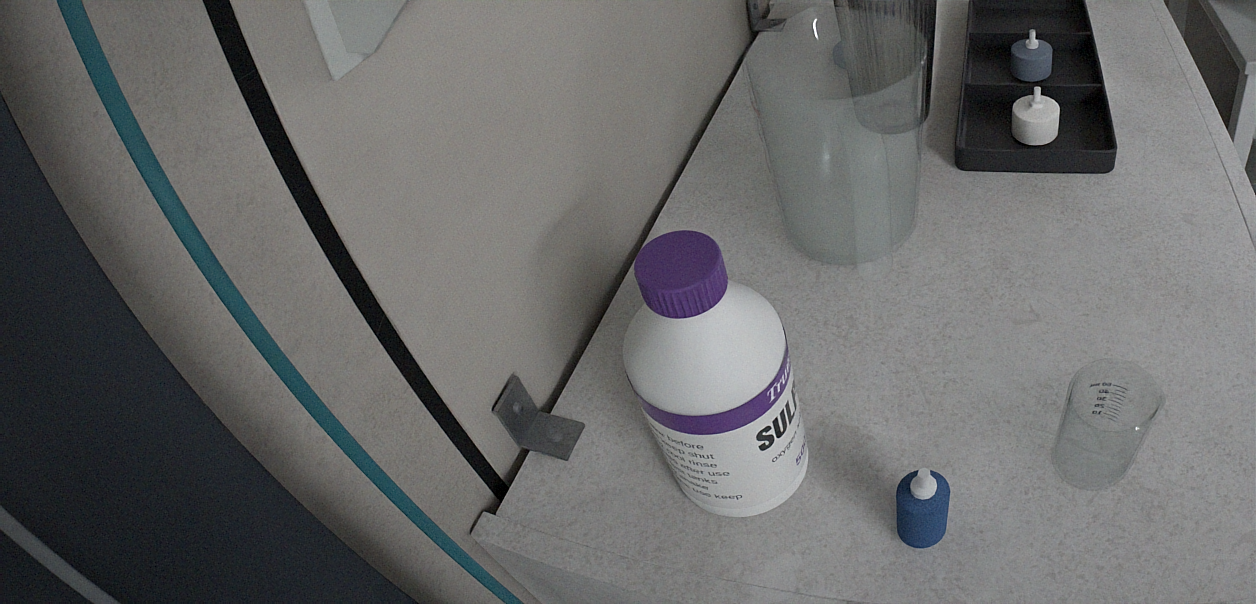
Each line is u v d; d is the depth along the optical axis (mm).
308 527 176
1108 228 472
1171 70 639
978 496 309
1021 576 262
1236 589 222
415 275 311
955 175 557
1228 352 352
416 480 285
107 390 121
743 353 278
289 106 247
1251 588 219
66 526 93
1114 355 373
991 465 325
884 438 353
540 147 426
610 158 513
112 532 106
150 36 186
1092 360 374
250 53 231
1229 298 388
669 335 276
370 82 293
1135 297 410
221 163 212
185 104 199
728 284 301
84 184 155
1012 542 281
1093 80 640
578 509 325
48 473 94
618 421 381
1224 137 539
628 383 408
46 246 113
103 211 161
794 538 302
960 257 475
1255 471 276
